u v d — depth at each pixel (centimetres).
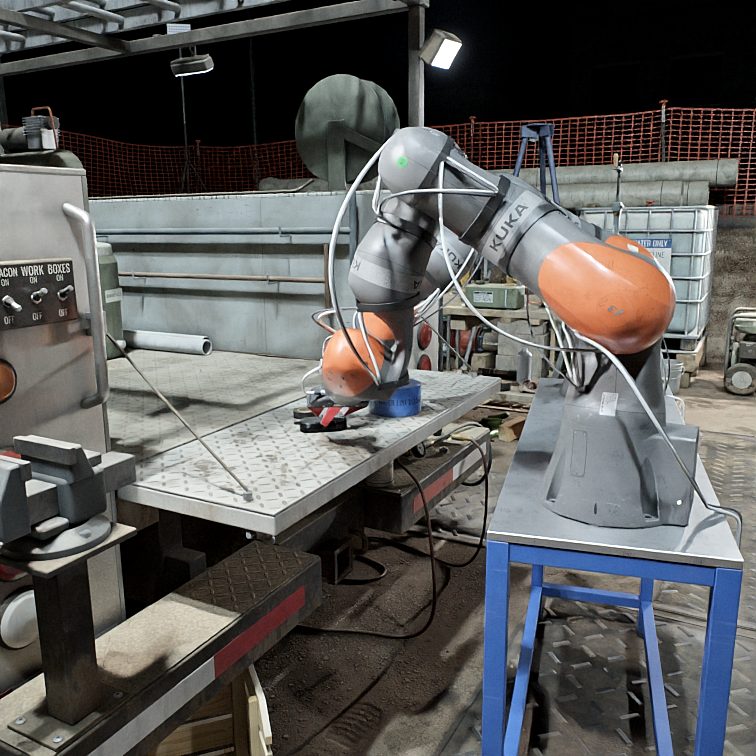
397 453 169.2
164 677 129.9
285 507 129.9
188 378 237.5
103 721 118.2
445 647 233.0
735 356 566.6
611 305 110.7
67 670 113.1
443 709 203.6
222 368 252.9
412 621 248.3
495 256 124.3
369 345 135.6
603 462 119.8
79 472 108.0
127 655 135.3
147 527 165.9
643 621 220.5
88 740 115.5
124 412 195.9
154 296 300.2
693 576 109.9
